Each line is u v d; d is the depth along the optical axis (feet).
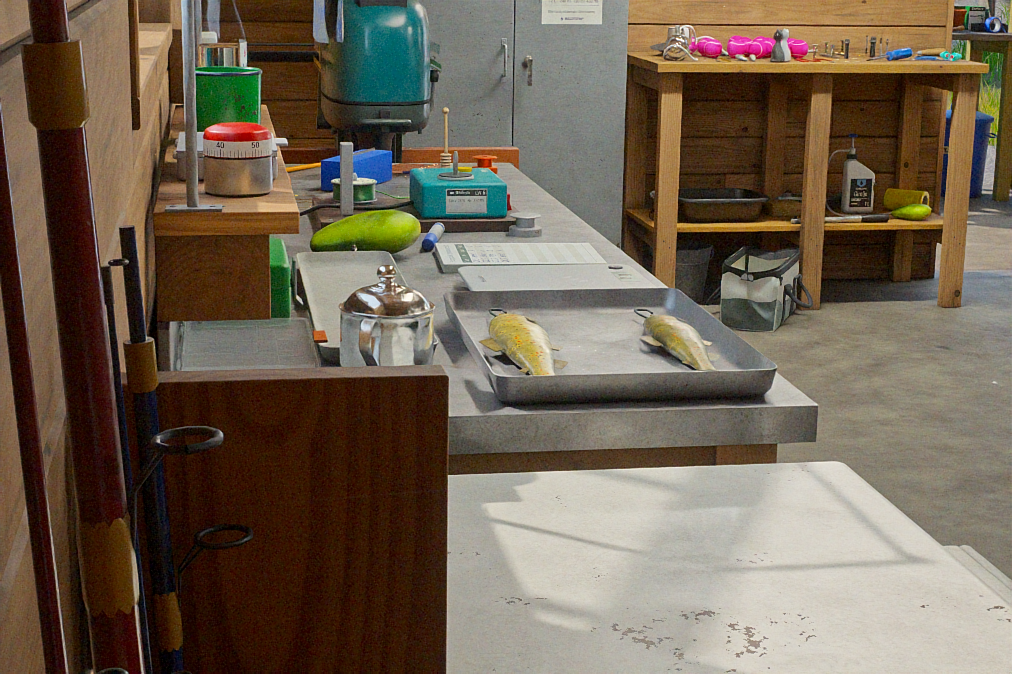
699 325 6.082
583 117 19.584
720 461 5.273
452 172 8.313
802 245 20.109
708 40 20.070
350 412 2.341
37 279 1.893
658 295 6.423
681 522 4.444
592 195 19.807
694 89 21.236
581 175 19.732
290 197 5.066
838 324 19.543
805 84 20.008
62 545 2.124
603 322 6.235
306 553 2.375
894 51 20.140
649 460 5.255
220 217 4.788
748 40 20.277
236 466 2.331
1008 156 28.905
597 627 3.761
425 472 2.377
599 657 3.605
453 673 3.515
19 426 1.094
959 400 16.391
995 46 29.027
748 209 20.273
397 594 2.411
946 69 19.785
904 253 21.968
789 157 21.634
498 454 5.170
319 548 2.377
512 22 19.208
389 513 2.382
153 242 5.371
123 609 1.401
